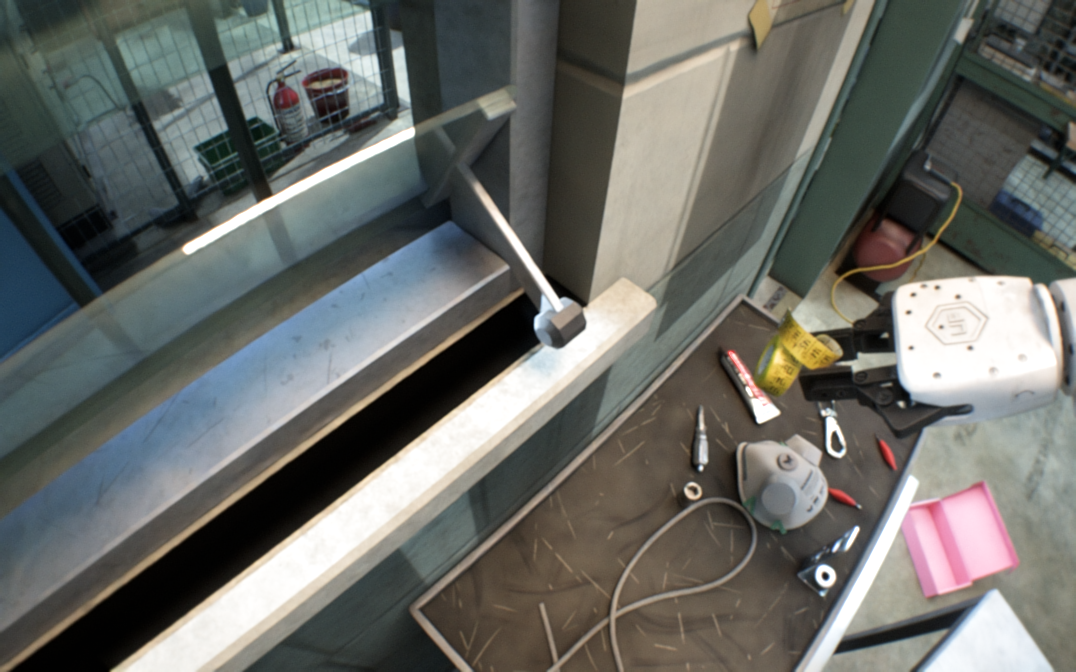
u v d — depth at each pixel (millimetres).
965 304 285
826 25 363
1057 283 243
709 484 558
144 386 287
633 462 575
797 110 434
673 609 473
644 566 501
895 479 554
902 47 1232
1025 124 1736
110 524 206
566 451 529
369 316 291
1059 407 1691
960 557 1289
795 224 1872
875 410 313
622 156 254
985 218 2022
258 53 3542
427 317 291
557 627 463
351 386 273
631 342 350
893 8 1187
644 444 589
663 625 463
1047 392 233
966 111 1854
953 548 1324
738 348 677
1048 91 1636
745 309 721
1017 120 1756
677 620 466
